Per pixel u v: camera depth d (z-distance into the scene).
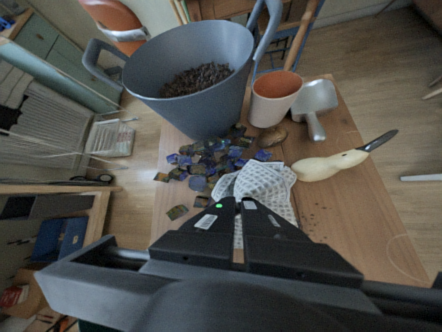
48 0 1.019
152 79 0.175
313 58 1.168
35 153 0.952
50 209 0.725
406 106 0.892
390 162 0.810
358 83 1.011
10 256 0.826
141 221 1.014
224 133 0.217
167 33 0.149
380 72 1.003
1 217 0.691
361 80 1.014
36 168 0.974
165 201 0.223
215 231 0.056
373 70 1.020
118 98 1.458
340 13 1.172
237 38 0.136
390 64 1.007
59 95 1.153
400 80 0.954
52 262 0.795
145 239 0.964
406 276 0.141
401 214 0.725
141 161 1.193
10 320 0.711
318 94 0.209
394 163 0.805
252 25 0.121
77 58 1.093
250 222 0.064
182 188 0.224
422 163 0.777
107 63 1.531
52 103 1.070
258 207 0.086
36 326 0.764
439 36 0.999
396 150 0.824
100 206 0.959
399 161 0.803
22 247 0.874
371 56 1.060
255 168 0.134
